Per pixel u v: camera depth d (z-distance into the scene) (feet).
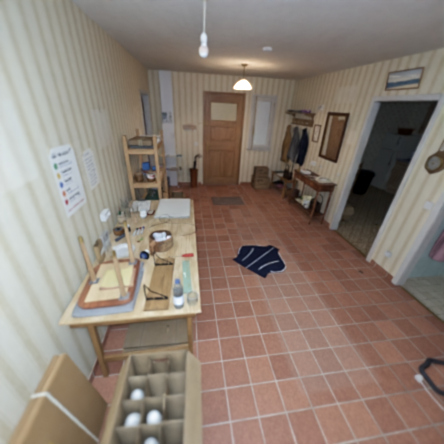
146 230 7.003
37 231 3.613
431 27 5.439
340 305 7.817
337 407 5.112
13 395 3.035
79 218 5.000
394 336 6.818
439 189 7.225
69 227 4.574
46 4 4.038
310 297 8.090
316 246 11.158
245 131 17.423
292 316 7.310
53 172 4.083
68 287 4.468
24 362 3.250
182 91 15.488
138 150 8.347
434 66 7.258
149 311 4.289
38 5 3.814
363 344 6.536
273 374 5.687
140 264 5.265
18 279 3.186
